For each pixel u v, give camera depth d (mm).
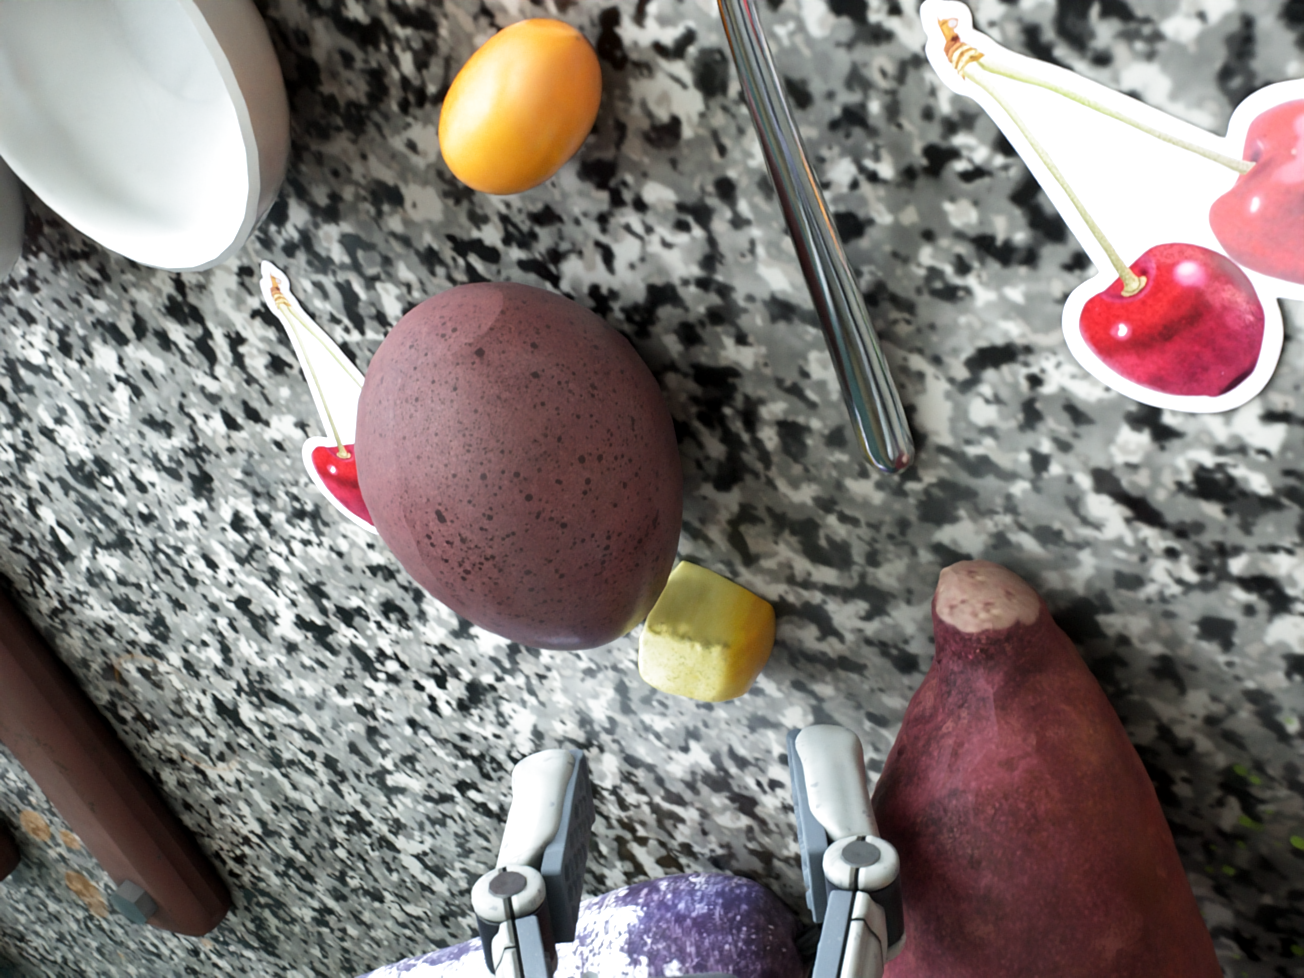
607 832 425
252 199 289
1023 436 269
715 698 326
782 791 371
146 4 308
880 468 284
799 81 249
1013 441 271
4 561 520
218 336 377
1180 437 253
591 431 270
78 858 664
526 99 253
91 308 399
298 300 352
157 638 497
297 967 610
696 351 297
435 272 322
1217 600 270
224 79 272
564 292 306
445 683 422
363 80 300
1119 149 228
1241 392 242
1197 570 268
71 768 547
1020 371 261
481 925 252
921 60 236
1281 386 239
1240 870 307
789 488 307
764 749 364
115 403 422
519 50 252
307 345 360
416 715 441
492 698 414
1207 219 228
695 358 299
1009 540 285
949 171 245
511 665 399
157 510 446
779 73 251
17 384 443
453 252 316
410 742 453
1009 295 253
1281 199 221
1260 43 210
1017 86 230
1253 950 319
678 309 293
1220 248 230
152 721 539
